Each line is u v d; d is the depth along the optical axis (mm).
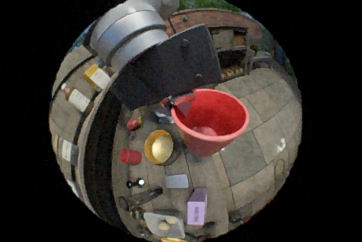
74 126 213
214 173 249
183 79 67
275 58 1005
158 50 50
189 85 70
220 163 878
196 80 63
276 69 939
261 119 862
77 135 245
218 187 215
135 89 84
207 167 272
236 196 550
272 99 853
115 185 262
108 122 485
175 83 71
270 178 399
